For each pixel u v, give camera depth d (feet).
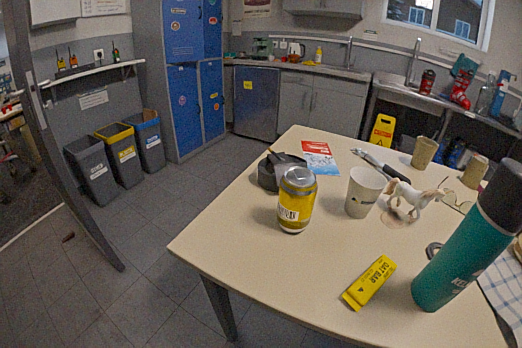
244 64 6.829
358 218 1.354
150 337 2.363
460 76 4.137
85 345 1.959
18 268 2.554
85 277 2.935
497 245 0.464
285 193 1.096
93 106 4.478
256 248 1.154
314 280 0.989
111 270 3.186
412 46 5.250
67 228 3.797
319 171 1.839
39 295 2.315
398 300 0.855
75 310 2.368
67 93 3.705
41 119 1.568
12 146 4.410
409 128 6.603
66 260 3.115
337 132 6.308
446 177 1.741
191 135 6.417
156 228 4.189
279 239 1.215
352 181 1.261
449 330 0.658
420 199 1.199
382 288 0.924
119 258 3.435
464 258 0.585
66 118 3.885
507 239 0.437
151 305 2.796
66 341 1.884
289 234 1.249
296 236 1.237
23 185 4.872
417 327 0.717
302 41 7.014
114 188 4.766
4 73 13.724
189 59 4.986
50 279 2.663
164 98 5.214
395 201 1.524
